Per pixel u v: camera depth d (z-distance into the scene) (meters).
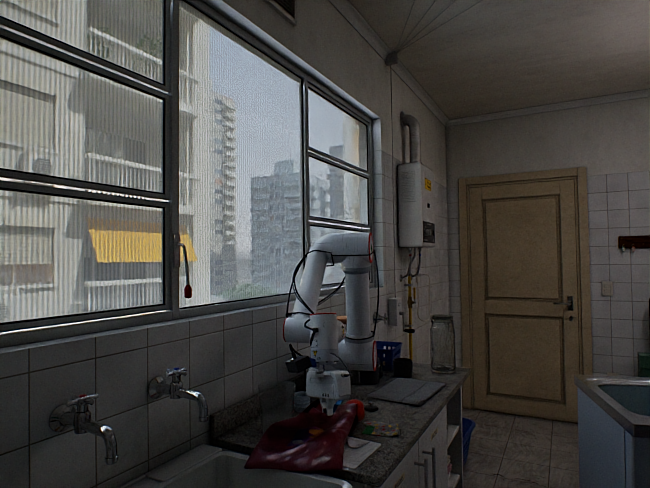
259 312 1.604
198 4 1.452
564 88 3.456
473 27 2.521
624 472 1.439
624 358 3.547
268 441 1.287
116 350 1.088
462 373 2.068
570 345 3.735
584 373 3.668
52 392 0.948
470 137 4.171
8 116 9.090
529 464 2.990
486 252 4.097
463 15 2.394
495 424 3.723
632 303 3.529
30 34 0.989
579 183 3.717
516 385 3.935
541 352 3.844
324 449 1.191
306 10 1.964
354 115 2.557
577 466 2.944
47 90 9.714
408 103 3.258
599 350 3.632
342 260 1.652
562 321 3.783
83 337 1.036
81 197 1.091
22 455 0.890
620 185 3.586
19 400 0.889
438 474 1.674
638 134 3.533
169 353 1.234
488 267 4.073
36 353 0.921
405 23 2.472
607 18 2.427
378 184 2.737
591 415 1.743
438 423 1.691
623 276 3.563
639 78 3.263
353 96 2.388
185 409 1.280
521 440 3.387
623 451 1.446
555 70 3.117
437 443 1.671
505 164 4.017
